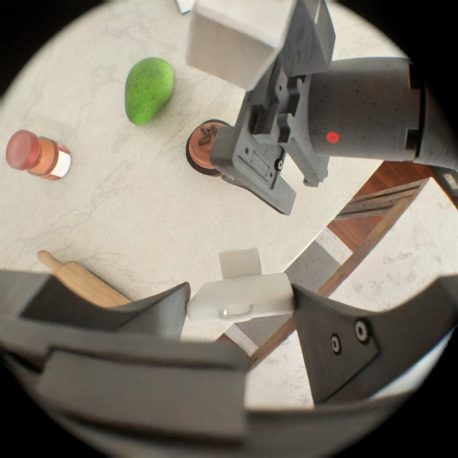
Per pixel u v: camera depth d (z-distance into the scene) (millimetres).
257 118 114
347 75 99
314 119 114
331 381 80
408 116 86
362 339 60
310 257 917
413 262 325
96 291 265
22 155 238
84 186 305
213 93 288
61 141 309
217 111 287
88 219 304
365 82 93
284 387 344
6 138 322
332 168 273
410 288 325
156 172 295
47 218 311
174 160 292
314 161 137
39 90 316
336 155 129
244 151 108
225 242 286
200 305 136
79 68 308
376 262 331
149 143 296
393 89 86
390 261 329
